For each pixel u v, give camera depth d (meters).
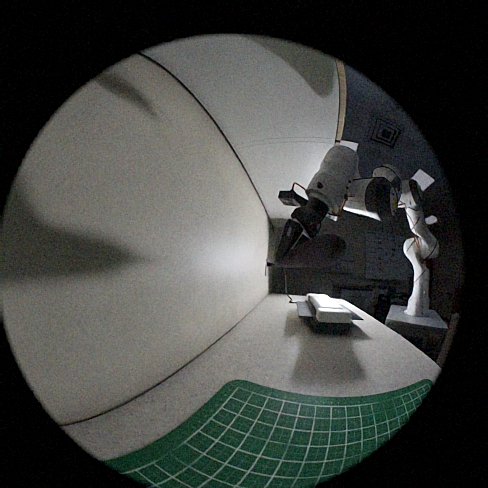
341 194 0.211
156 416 0.096
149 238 0.163
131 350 0.134
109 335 0.110
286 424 0.095
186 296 0.239
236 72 0.085
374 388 0.094
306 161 0.348
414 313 0.247
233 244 0.413
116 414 0.070
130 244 0.138
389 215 0.158
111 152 0.086
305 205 0.273
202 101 0.169
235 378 0.203
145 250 0.159
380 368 0.133
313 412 0.104
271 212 0.855
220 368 0.229
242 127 0.257
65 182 0.051
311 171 0.392
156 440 0.057
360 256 1.895
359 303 1.500
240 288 0.494
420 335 0.142
